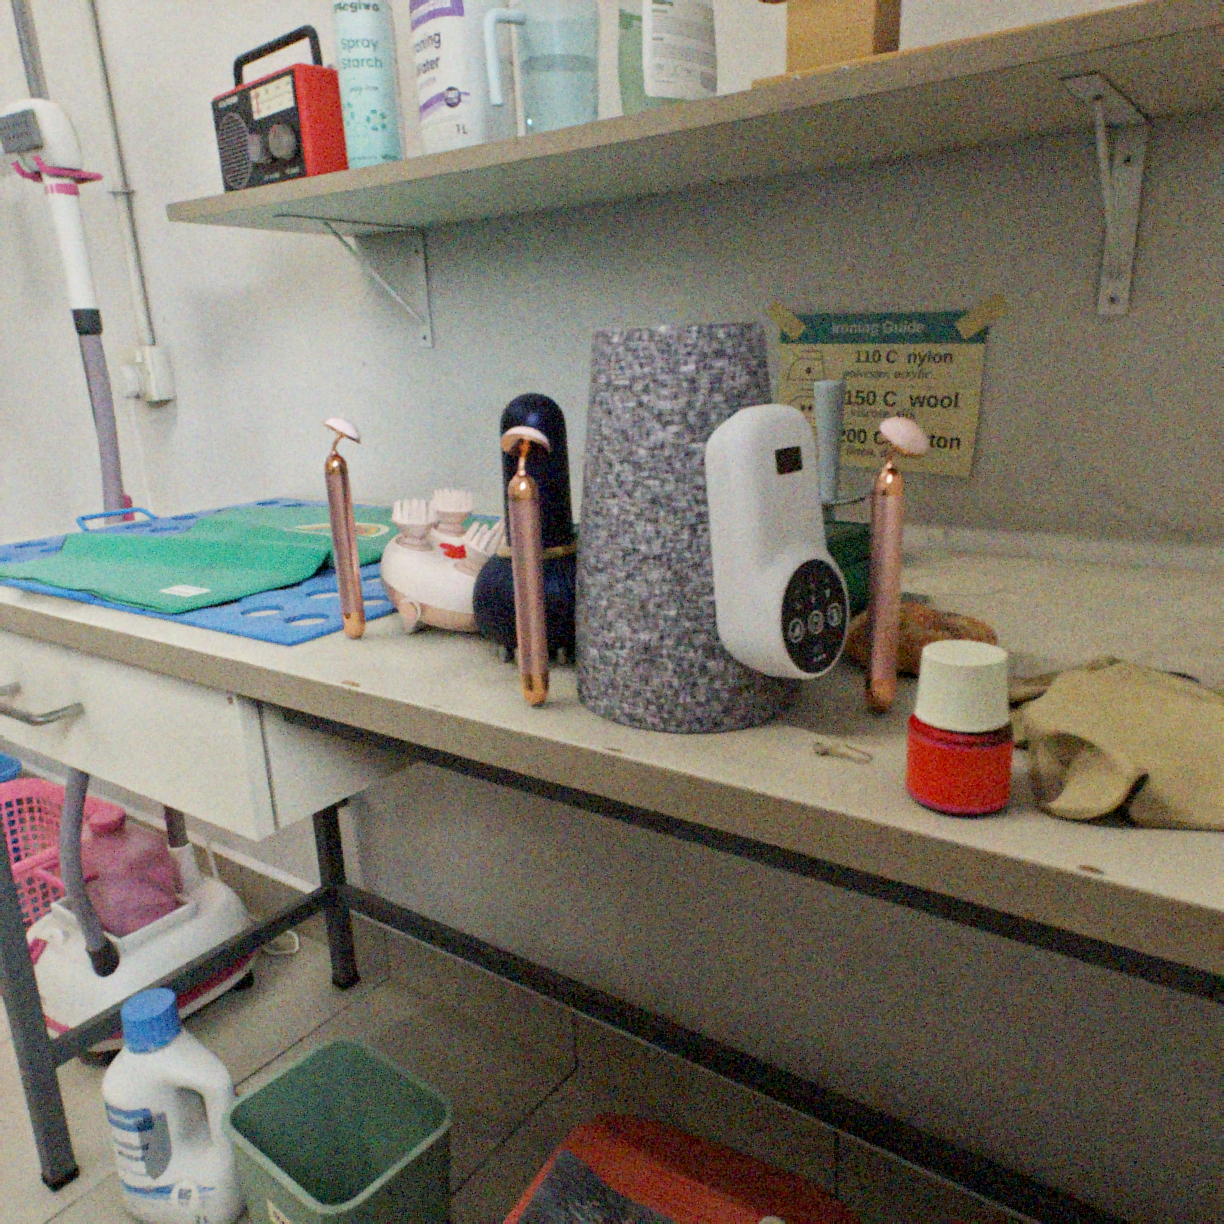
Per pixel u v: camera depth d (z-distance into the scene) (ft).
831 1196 2.798
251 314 4.762
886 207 2.928
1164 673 1.816
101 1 4.824
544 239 3.665
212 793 2.480
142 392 5.216
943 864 1.318
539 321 3.771
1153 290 2.594
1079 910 1.227
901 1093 3.675
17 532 6.778
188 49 4.549
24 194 5.656
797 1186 2.827
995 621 2.265
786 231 3.121
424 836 4.986
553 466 2.014
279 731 2.416
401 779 4.981
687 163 2.774
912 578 2.688
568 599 2.007
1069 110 2.339
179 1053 3.837
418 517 2.269
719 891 3.946
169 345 5.216
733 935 3.960
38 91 4.329
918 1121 3.662
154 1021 3.779
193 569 3.026
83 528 3.896
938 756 1.349
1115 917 1.203
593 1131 3.046
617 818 1.802
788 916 3.777
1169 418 2.642
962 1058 3.488
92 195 5.276
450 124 2.867
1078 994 3.183
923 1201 3.700
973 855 1.290
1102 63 1.933
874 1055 3.703
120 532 3.829
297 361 4.652
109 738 2.733
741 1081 3.823
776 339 3.228
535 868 4.555
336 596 2.689
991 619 2.281
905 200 2.893
